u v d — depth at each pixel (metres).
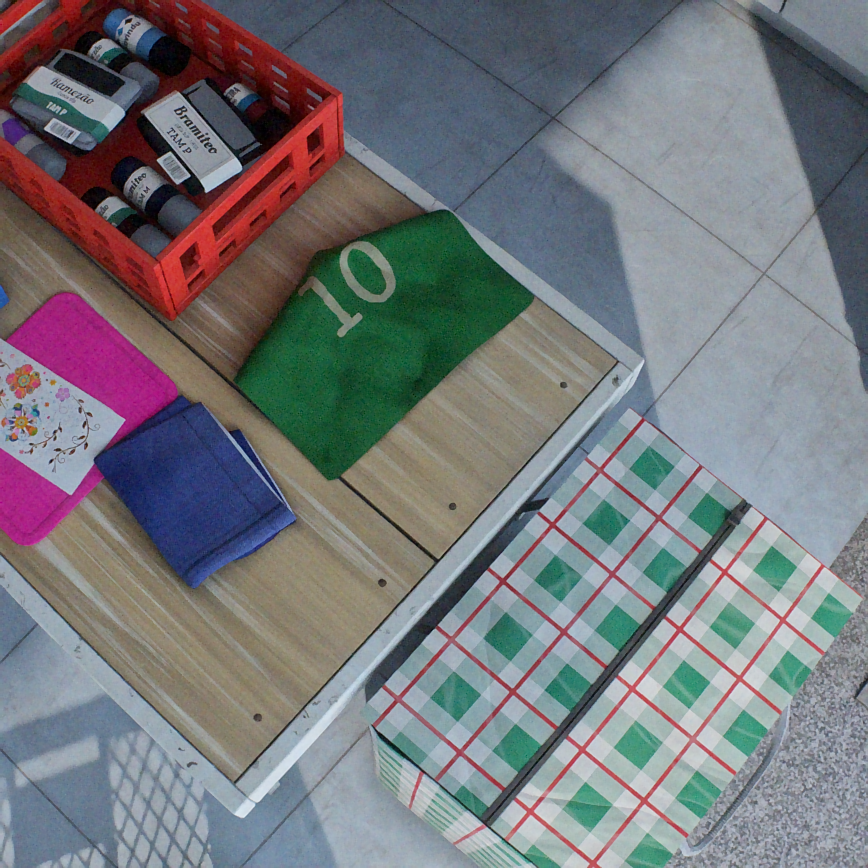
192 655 1.047
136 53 1.261
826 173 1.970
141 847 1.495
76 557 1.073
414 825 1.532
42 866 1.474
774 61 2.059
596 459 1.157
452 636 1.084
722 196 1.934
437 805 1.176
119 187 1.188
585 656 1.083
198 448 1.108
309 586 1.078
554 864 1.010
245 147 1.179
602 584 1.110
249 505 1.090
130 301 1.176
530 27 2.048
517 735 1.053
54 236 1.200
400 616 1.072
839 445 1.777
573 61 2.024
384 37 2.019
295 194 1.217
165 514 1.078
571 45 2.038
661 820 1.029
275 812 1.527
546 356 1.179
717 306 1.854
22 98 1.192
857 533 1.723
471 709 1.060
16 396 1.121
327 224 1.221
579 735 1.056
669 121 1.987
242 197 1.218
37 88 1.193
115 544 1.081
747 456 1.760
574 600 1.103
